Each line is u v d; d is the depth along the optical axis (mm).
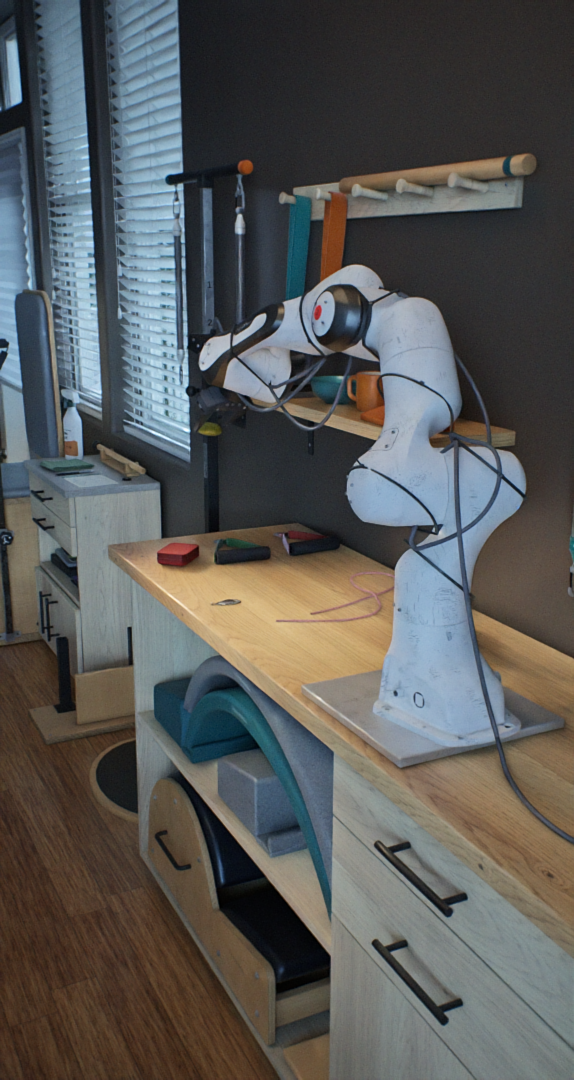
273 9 2547
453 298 2023
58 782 3188
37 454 4482
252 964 2072
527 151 1792
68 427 3998
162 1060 2108
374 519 1465
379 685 1647
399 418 1487
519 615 1951
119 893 2641
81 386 5024
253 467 2966
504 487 1465
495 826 1271
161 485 3705
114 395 4151
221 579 2229
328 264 2319
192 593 2135
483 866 1216
